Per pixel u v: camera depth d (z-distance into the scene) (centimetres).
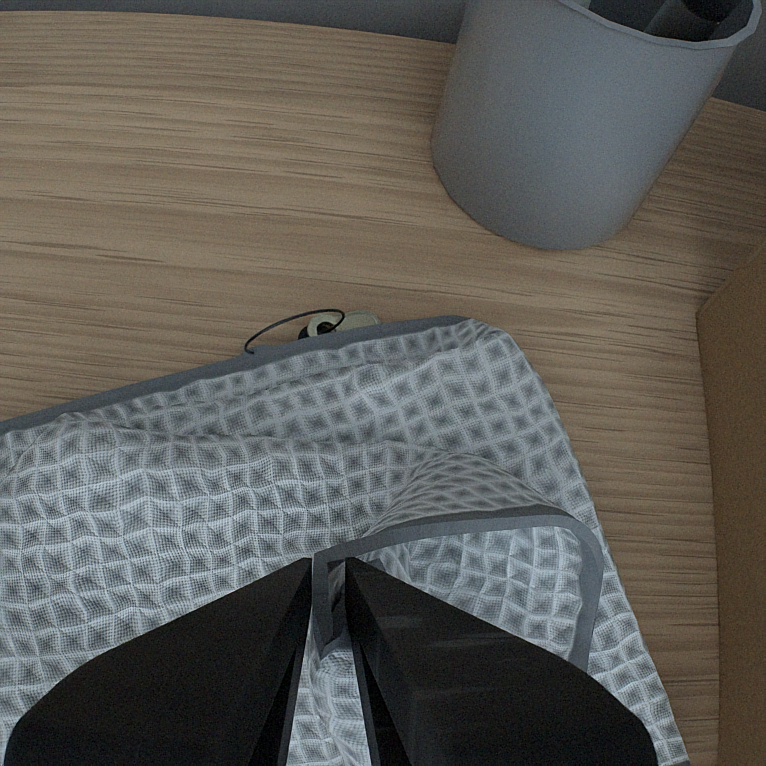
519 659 8.9
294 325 25.3
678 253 28.3
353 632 13.2
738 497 23.0
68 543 19.1
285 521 20.6
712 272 28.2
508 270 27.0
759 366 22.6
